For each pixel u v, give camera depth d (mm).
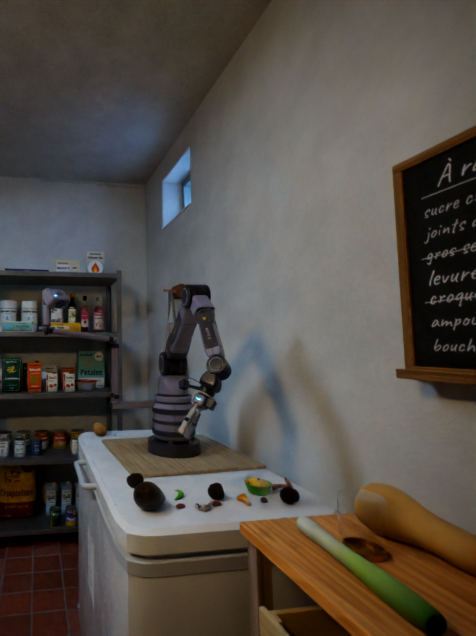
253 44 1569
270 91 1450
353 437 1053
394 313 937
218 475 1245
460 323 774
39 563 2238
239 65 1676
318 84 1202
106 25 1560
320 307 1183
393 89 949
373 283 996
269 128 1454
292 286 1315
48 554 2334
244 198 1627
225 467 1288
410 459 893
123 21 1541
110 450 1520
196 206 2121
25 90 1959
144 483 982
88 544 1419
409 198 883
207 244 1980
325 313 1162
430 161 838
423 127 874
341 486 1092
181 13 1505
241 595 892
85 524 1513
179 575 874
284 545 741
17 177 2980
